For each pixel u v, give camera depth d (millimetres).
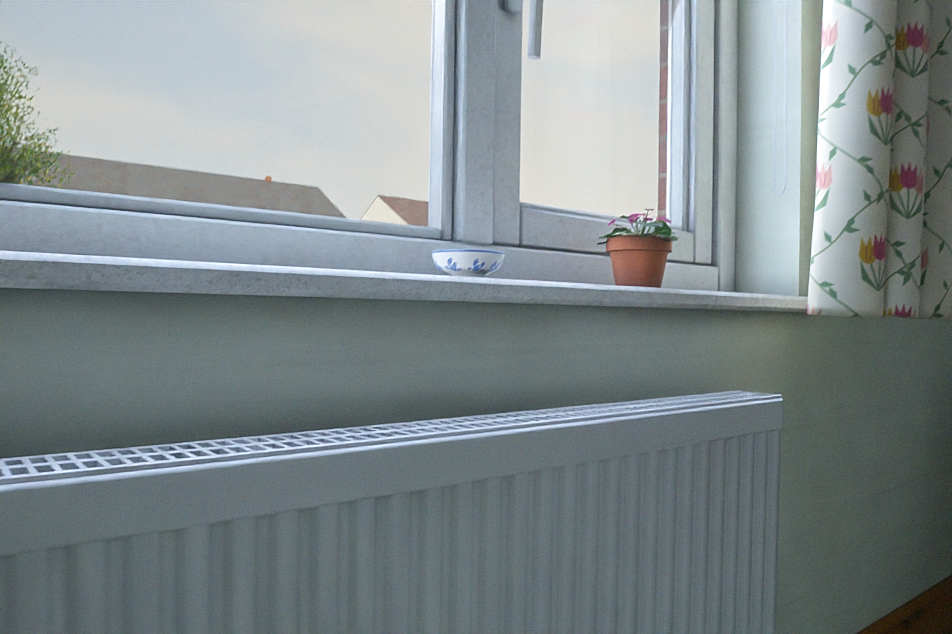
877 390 1440
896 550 1516
